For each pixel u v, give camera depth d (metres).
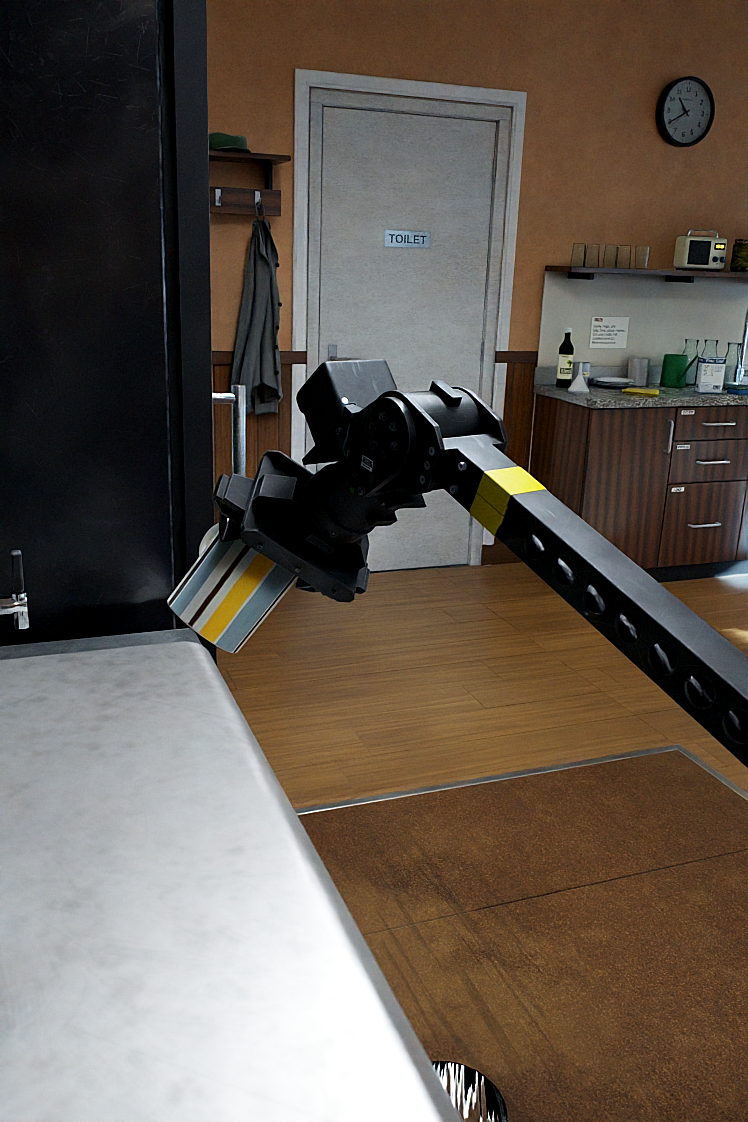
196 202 1.364
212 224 3.928
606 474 4.327
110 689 0.262
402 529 4.652
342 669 3.561
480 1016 1.940
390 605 4.238
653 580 0.559
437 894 2.311
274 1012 0.152
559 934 2.187
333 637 3.858
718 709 0.501
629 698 3.401
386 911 2.245
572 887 2.354
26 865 0.186
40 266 1.318
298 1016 0.151
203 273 1.396
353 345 4.298
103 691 0.261
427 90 4.054
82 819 0.202
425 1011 1.948
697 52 4.451
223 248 3.970
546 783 2.824
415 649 3.767
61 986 0.156
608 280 4.598
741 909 2.292
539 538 0.627
